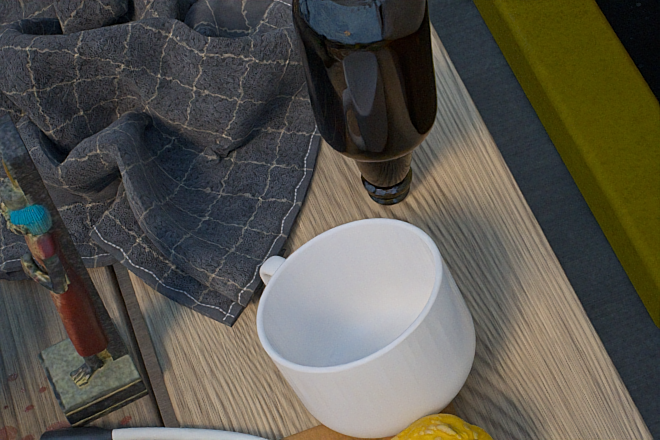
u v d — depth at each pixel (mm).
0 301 881
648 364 1558
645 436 810
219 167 923
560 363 838
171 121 908
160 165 922
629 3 3917
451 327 767
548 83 1666
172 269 881
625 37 3851
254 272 853
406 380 754
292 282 813
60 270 722
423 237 784
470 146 928
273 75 910
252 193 909
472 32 1831
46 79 881
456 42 1823
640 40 3843
